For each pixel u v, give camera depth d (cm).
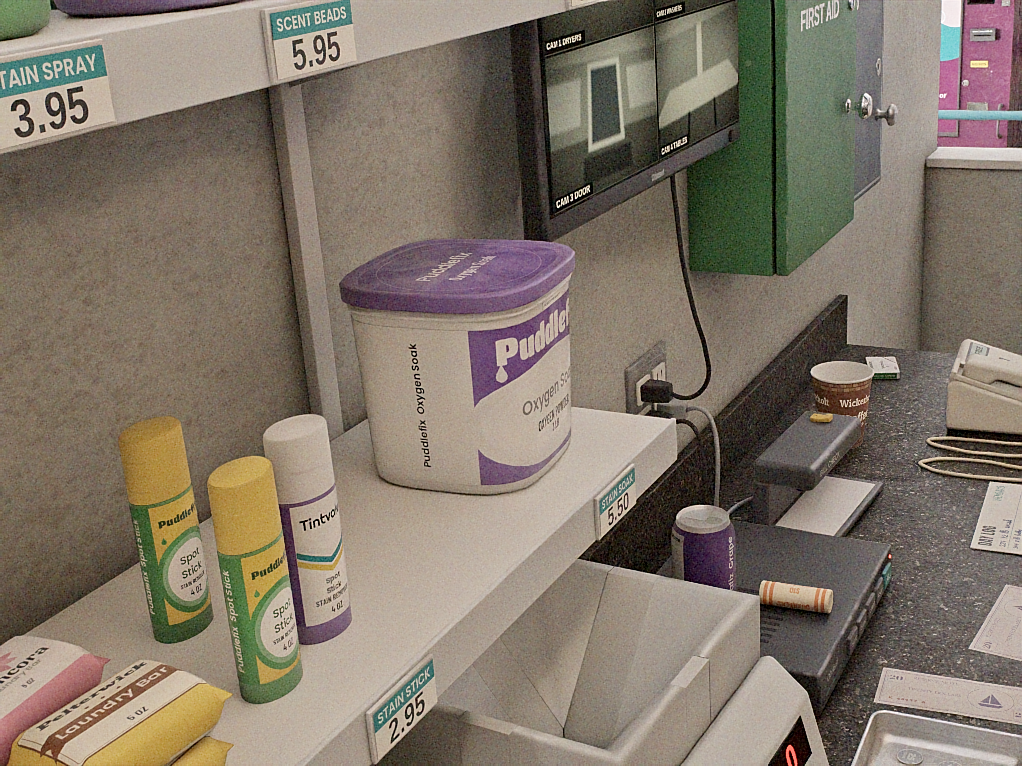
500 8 76.4
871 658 145.4
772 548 158.8
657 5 134.7
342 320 109.9
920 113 277.9
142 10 58.7
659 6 135.1
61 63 49.0
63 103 49.2
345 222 108.8
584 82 122.5
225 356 97.9
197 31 55.4
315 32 61.5
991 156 282.3
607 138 127.9
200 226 94.1
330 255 107.6
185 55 55.0
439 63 118.4
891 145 259.8
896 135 262.4
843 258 238.7
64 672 66.8
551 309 95.2
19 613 83.6
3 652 68.0
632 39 130.4
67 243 83.8
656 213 163.8
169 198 91.2
